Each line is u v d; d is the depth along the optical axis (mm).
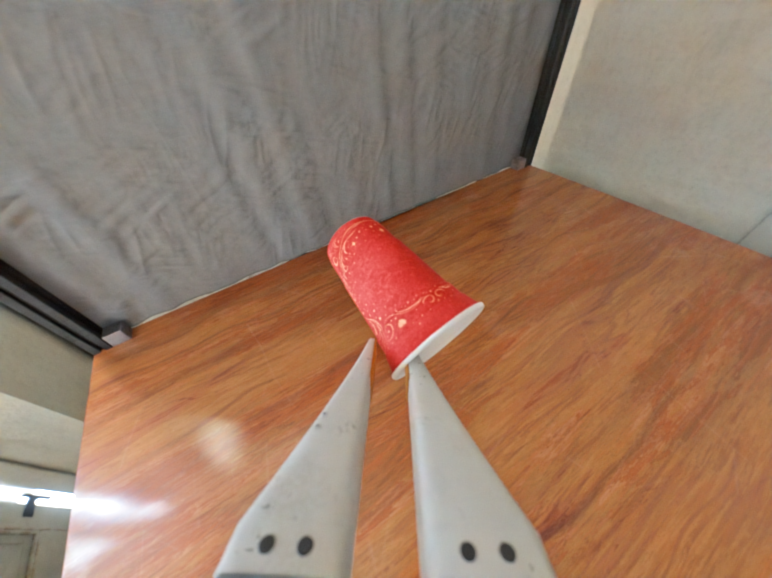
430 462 97
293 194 696
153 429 503
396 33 605
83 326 583
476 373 529
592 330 572
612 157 976
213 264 693
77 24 382
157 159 517
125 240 570
